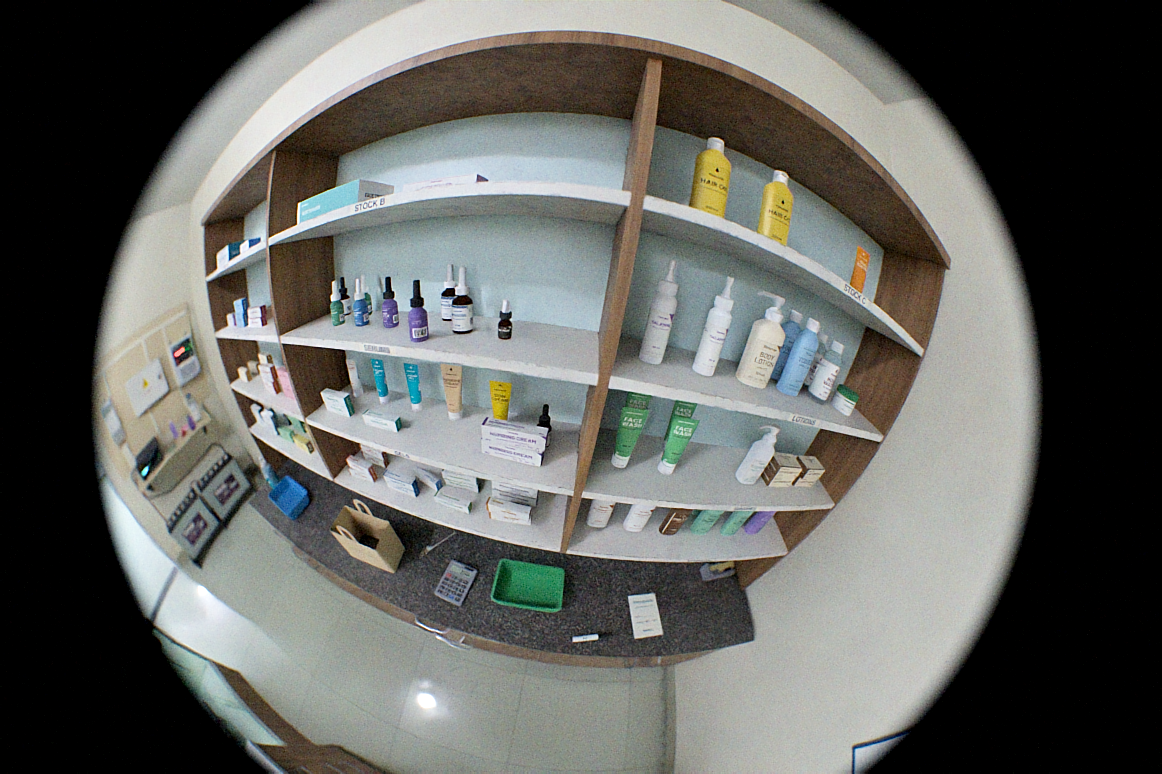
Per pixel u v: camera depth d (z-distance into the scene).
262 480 1.448
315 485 0.871
